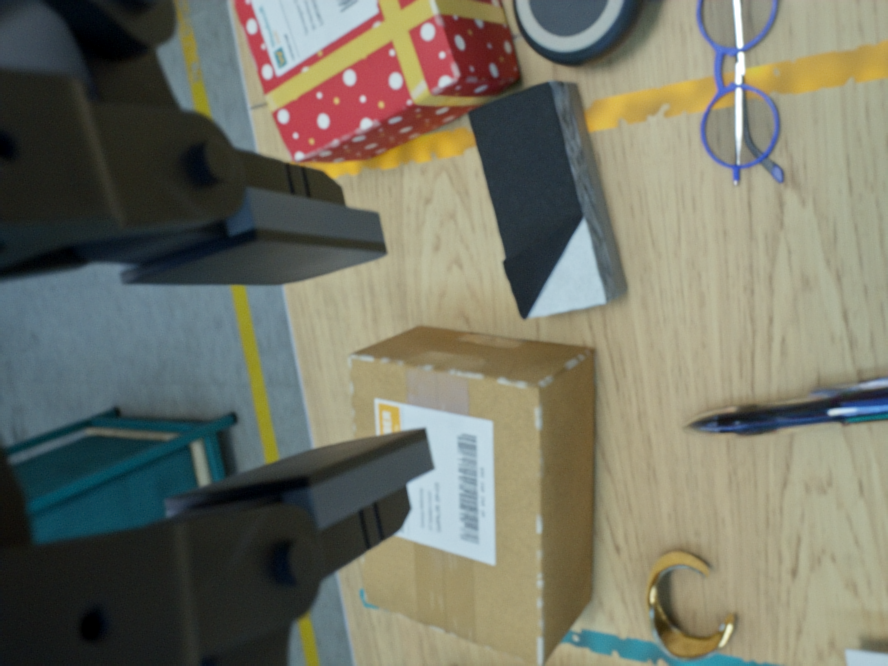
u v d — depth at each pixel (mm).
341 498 96
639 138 491
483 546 516
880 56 412
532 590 503
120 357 2328
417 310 615
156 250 93
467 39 469
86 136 64
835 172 436
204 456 2034
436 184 579
